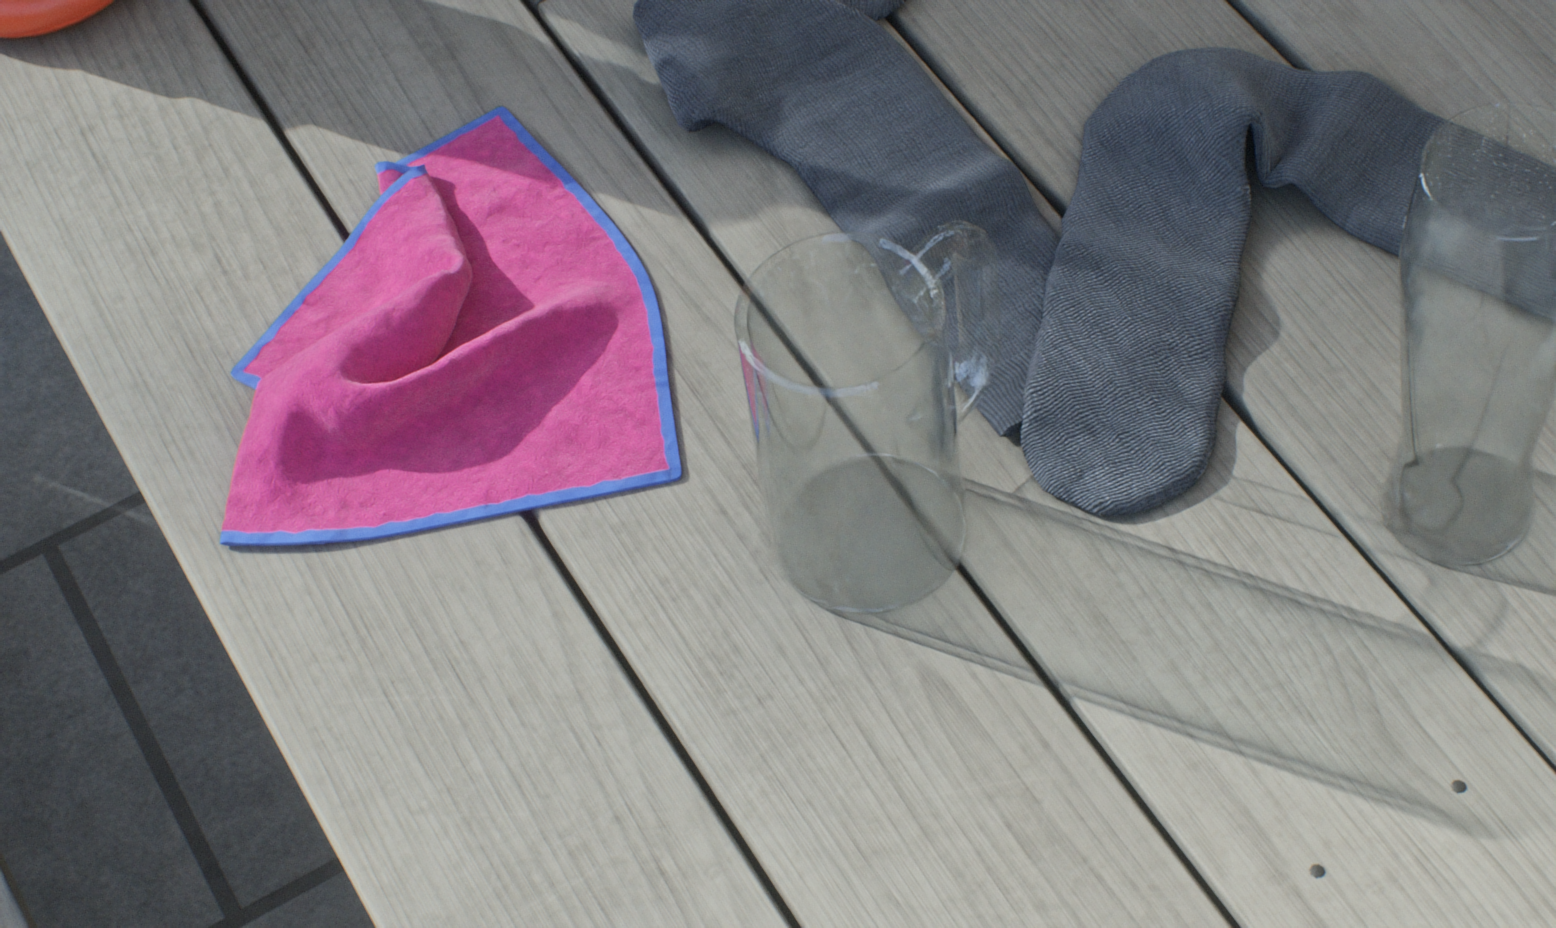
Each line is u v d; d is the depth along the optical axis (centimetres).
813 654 115.3
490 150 134.2
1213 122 125.6
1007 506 118.7
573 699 115.2
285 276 131.0
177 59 140.6
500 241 130.6
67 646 211.2
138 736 205.6
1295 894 106.4
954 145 130.5
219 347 128.7
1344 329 122.5
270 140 136.5
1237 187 125.7
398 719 115.5
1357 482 117.6
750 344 125.5
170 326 129.8
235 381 127.4
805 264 128.0
